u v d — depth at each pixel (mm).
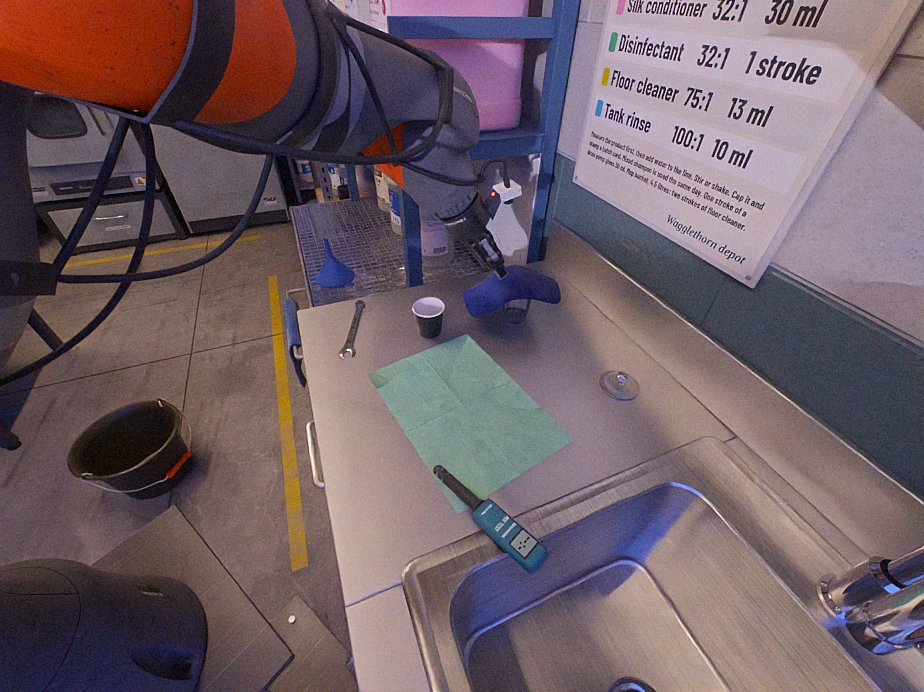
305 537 1331
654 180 652
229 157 2663
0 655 295
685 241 626
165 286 2420
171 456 1382
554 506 520
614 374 700
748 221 529
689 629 613
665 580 642
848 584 421
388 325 800
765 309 544
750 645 515
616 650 595
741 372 582
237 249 2779
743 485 550
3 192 228
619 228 763
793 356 525
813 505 530
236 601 555
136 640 433
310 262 1250
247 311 2251
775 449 561
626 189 712
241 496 1433
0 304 229
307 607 1170
